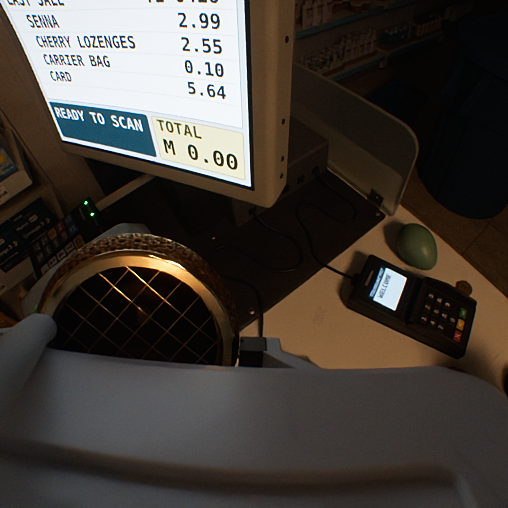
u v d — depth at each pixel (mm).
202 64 240
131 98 295
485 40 1141
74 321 129
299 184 582
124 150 357
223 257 532
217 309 110
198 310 143
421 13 2984
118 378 66
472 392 62
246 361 112
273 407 60
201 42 225
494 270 1522
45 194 1010
